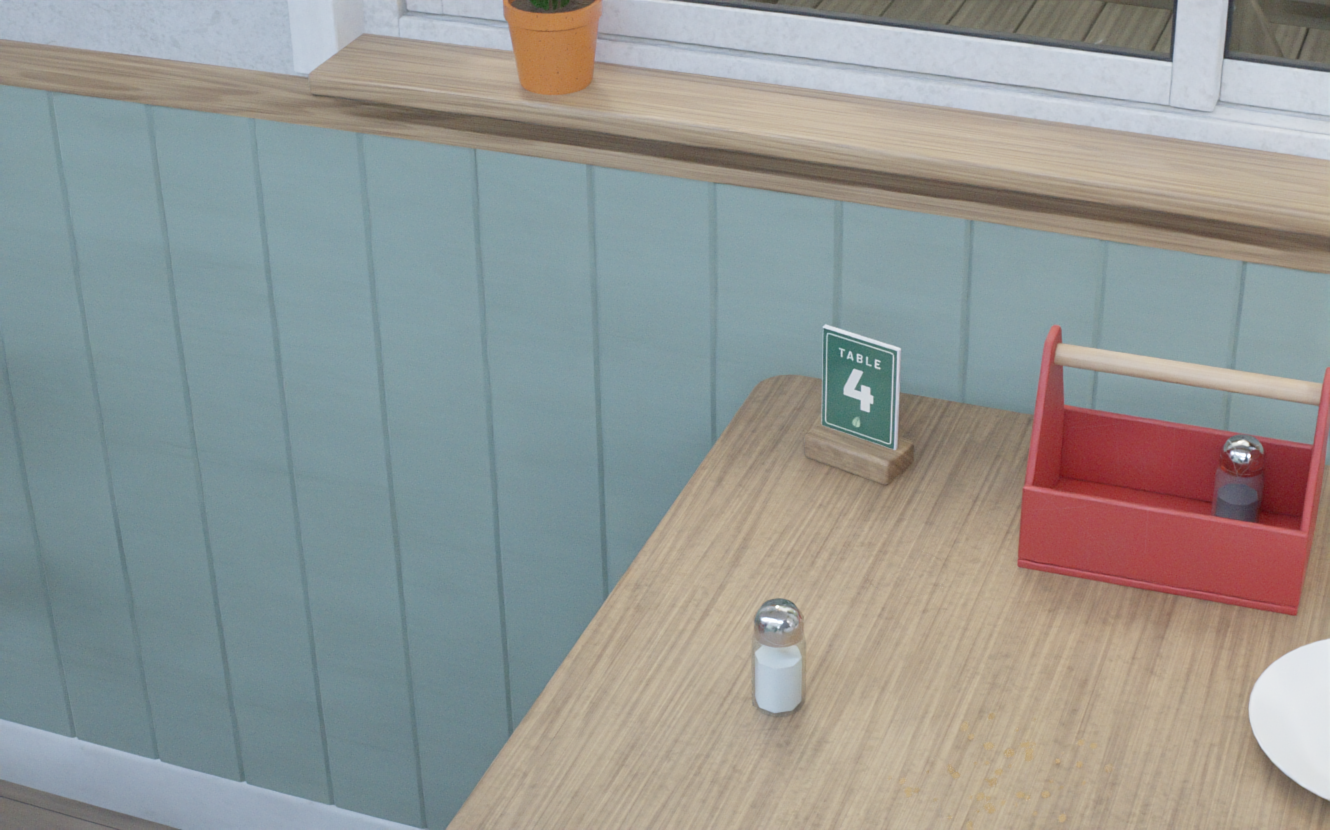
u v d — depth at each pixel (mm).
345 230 2120
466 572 2266
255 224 2155
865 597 1684
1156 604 1669
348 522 2291
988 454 1854
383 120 2045
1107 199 1778
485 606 2278
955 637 1639
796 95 1925
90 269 2256
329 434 2245
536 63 1918
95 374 2324
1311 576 1695
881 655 1622
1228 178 1772
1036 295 1897
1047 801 1481
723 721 1560
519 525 2212
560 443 2147
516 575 2244
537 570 2231
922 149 1825
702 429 2082
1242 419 1882
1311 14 3862
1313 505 1621
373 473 2249
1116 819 1463
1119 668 1603
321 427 2245
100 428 2357
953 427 1892
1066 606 1669
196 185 2159
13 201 2251
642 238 2009
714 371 2051
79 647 2527
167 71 2105
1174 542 1656
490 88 1949
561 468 2161
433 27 2047
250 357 2235
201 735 2522
